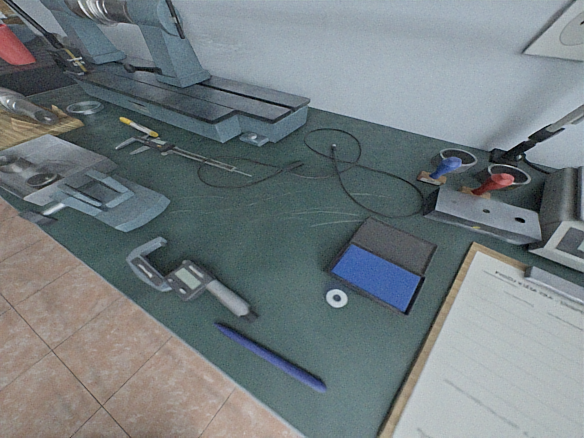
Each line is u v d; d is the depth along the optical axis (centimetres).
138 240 27.5
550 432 16.4
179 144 42.0
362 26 35.8
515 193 34.1
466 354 19.6
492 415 17.0
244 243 27.4
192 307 22.3
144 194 29.7
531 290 23.6
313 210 31.2
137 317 91.3
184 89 44.3
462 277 24.5
